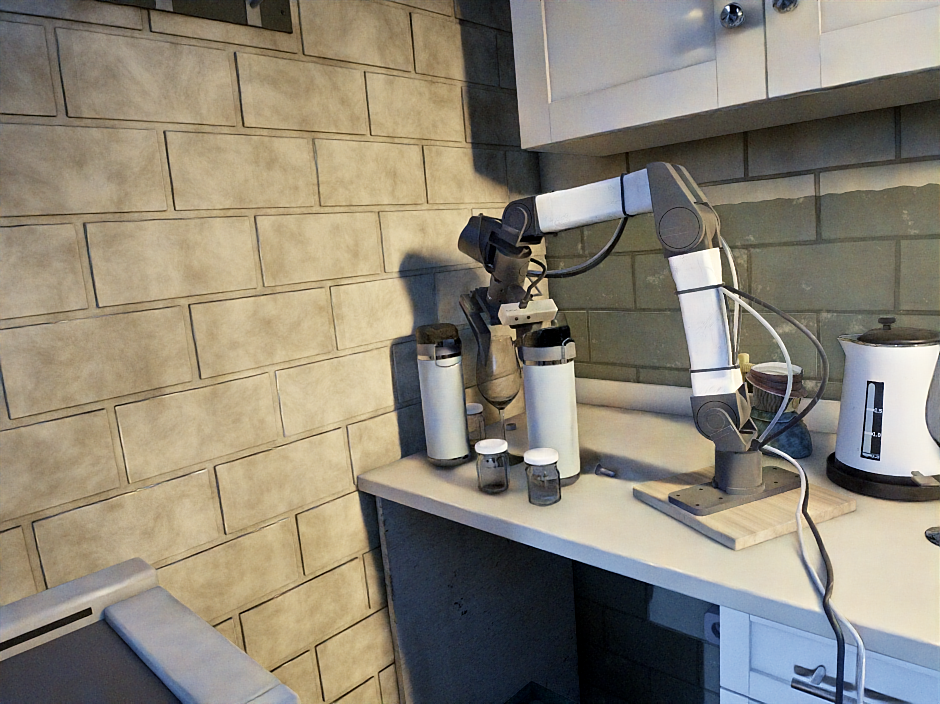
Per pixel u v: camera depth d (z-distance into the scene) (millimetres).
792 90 870
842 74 825
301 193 1071
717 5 917
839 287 1124
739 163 1206
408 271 1251
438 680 1330
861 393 897
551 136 1155
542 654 1590
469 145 1355
